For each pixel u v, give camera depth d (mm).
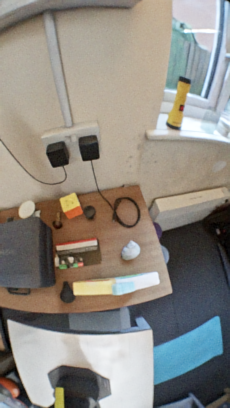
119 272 356
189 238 1227
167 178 574
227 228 979
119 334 250
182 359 555
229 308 757
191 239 1220
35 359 178
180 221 913
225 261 1008
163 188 646
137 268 360
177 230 1281
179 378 397
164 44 116
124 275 351
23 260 282
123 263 369
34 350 199
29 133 275
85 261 372
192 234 1246
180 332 750
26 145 303
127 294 323
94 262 370
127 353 213
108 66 173
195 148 421
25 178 409
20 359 164
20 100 191
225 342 523
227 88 255
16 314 846
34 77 157
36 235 317
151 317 875
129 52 144
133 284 170
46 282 283
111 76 196
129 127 328
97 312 692
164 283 331
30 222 336
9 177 381
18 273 263
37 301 306
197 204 680
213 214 1322
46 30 63
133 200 467
